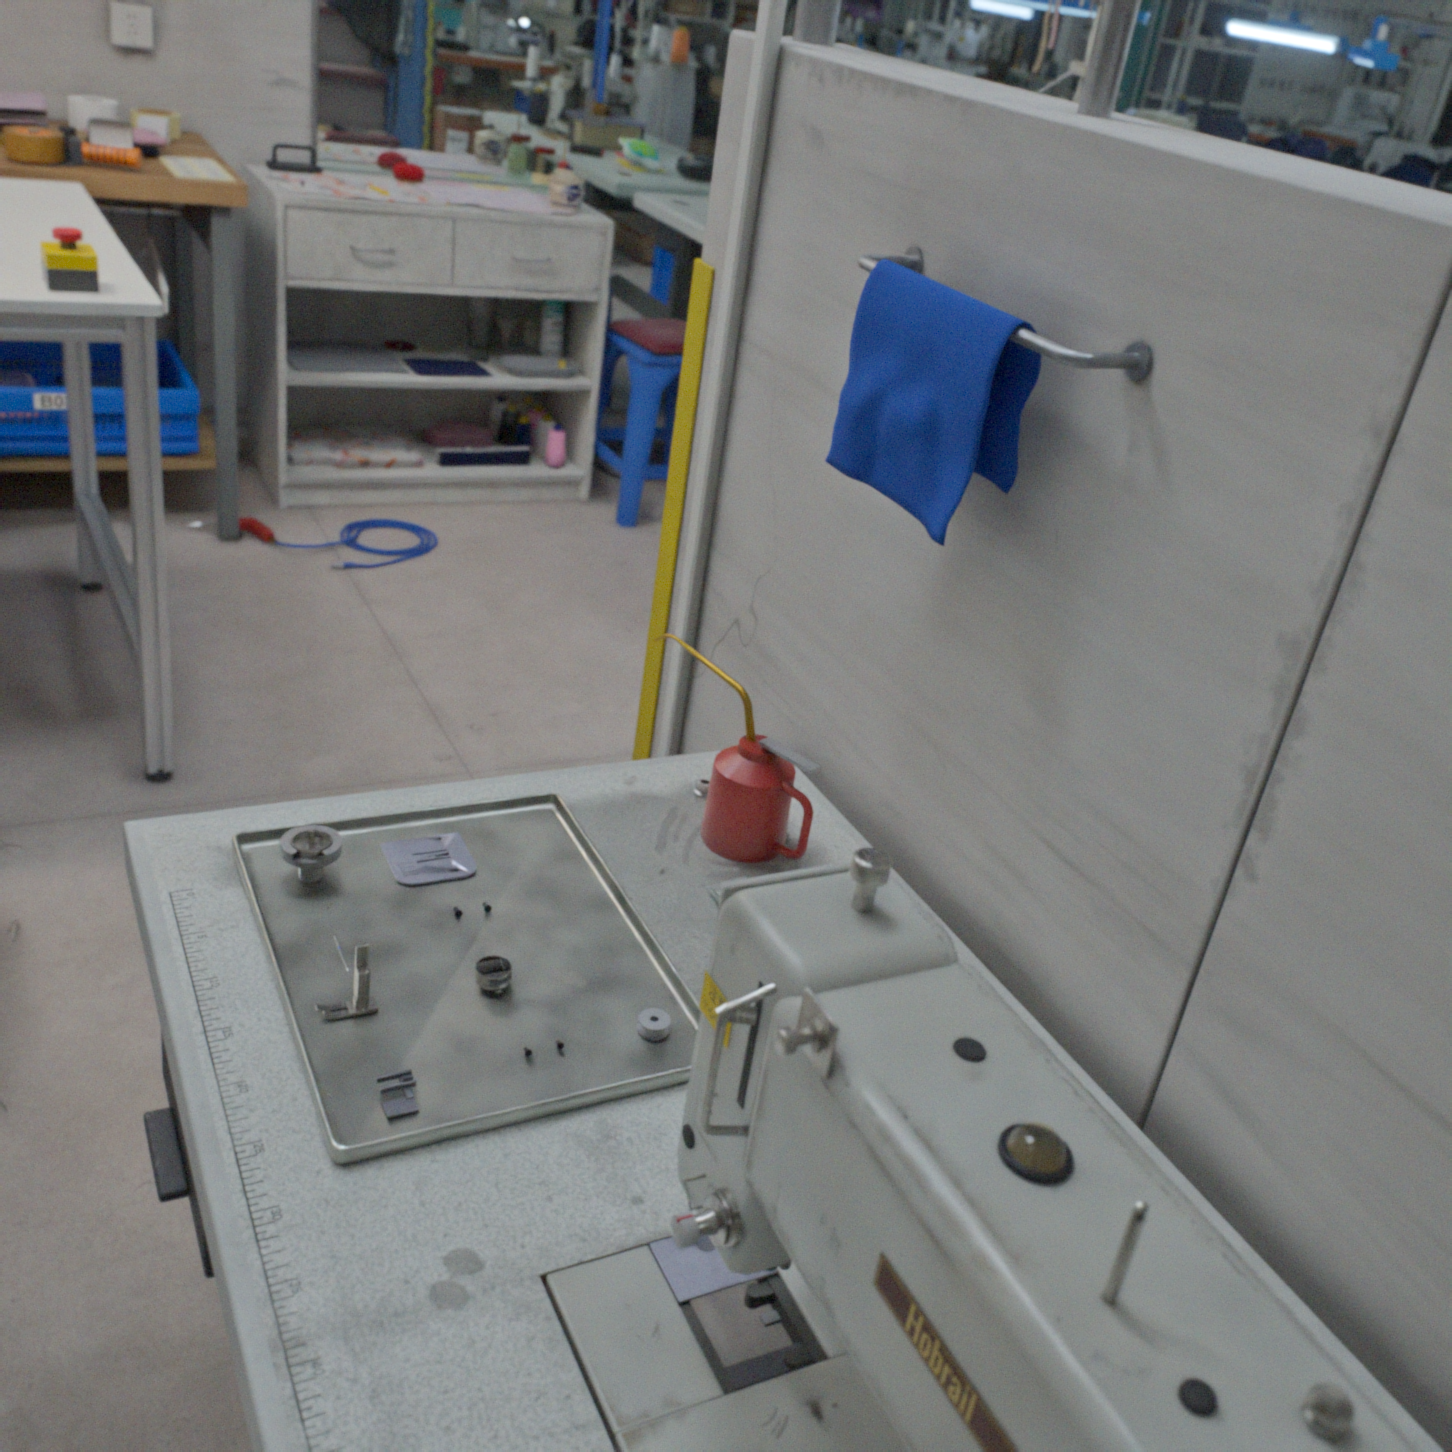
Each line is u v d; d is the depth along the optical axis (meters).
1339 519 0.790
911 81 1.096
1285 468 0.818
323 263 3.417
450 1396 0.705
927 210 1.089
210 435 3.566
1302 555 0.813
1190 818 0.905
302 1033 0.904
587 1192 0.827
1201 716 0.889
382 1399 0.699
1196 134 0.990
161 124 3.288
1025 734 1.039
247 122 3.589
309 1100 0.860
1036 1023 1.022
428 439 3.989
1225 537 0.860
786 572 1.324
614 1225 0.810
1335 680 0.801
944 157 1.065
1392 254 0.748
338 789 2.551
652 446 4.485
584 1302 0.760
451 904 1.040
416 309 3.933
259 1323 0.726
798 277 1.260
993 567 1.054
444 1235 0.788
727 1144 0.671
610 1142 0.863
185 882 1.025
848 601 1.234
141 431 2.218
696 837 1.169
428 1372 0.715
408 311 3.926
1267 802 0.851
